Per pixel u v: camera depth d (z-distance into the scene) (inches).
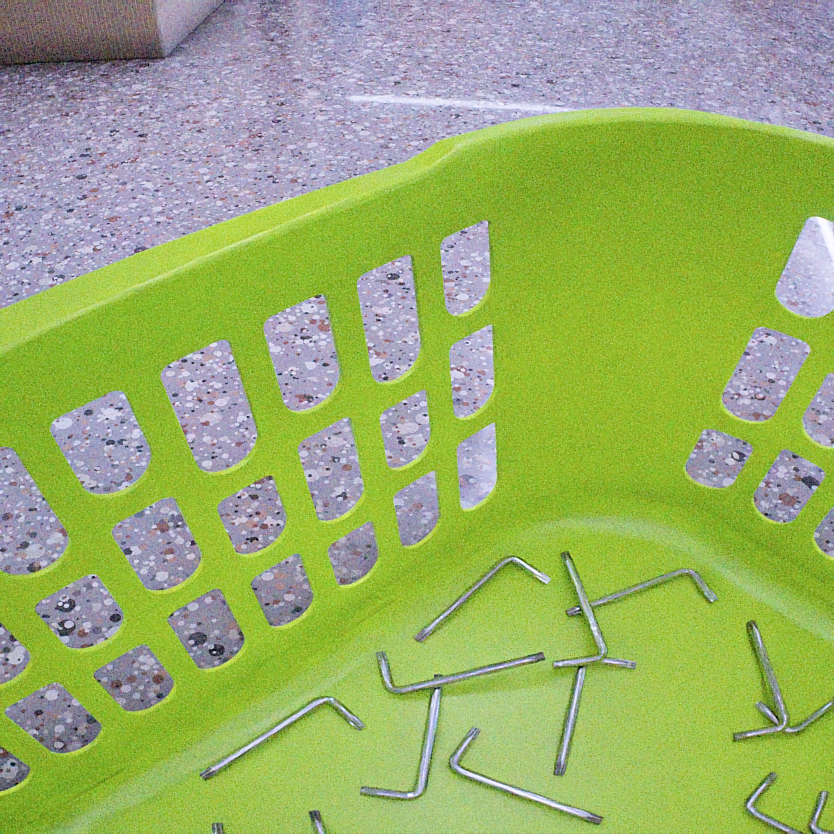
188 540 17.27
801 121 31.63
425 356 12.54
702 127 11.55
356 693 14.81
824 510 14.78
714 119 11.52
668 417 15.61
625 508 17.42
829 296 23.29
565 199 12.17
